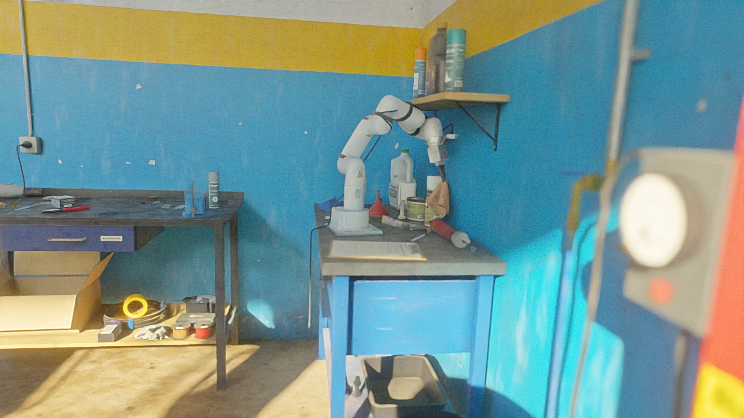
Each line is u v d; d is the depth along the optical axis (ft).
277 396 7.750
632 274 2.153
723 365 1.685
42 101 8.480
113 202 8.397
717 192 1.719
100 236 7.209
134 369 8.411
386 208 8.492
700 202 1.755
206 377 8.241
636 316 3.228
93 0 8.312
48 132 8.580
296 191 9.354
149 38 8.534
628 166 3.329
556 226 4.256
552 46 4.369
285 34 8.826
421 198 7.599
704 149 2.702
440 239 6.224
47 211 7.191
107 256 8.275
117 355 8.885
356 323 5.382
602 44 3.638
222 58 8.753
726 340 1.674
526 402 4.768
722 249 1.700
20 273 8.443
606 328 3.542
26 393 7.558
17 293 8.473
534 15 4.719
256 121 9.025
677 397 2.085
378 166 9.484
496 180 5.582
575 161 3.975
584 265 3.828
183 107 8.810
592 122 3.749
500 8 5.538
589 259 3.763
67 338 7.595
